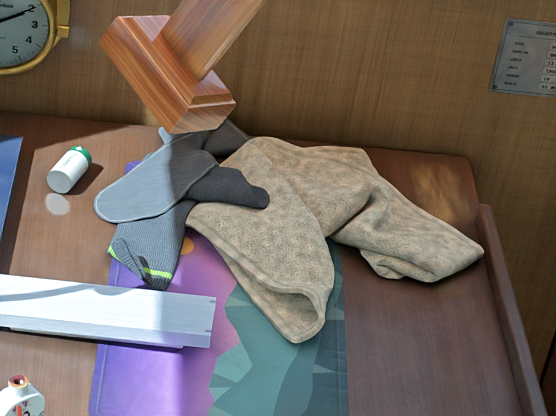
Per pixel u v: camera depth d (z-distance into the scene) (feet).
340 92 5.450
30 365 4.391
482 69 5.422
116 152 5.309
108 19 5.260
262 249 4.845
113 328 4.440
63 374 4.380
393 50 5.367
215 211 4.960
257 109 5.475
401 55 5.379
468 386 4.577
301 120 5.507
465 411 4.486
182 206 5.036
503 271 4.935
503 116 5.530
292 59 5.371
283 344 4.611
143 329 4.435
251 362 4.527
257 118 5.495
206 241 4.968
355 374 4.551
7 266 4.733
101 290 4.560
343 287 4.877
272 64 5.379
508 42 5.364
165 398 4.354
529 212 5.763
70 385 4.348
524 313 6.023
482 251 5.057
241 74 5.396
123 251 4.750
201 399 4.371
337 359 4.590
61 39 5.294
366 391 4.497
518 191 5.709
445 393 4.538
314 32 5.317
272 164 5.282
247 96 5.445
